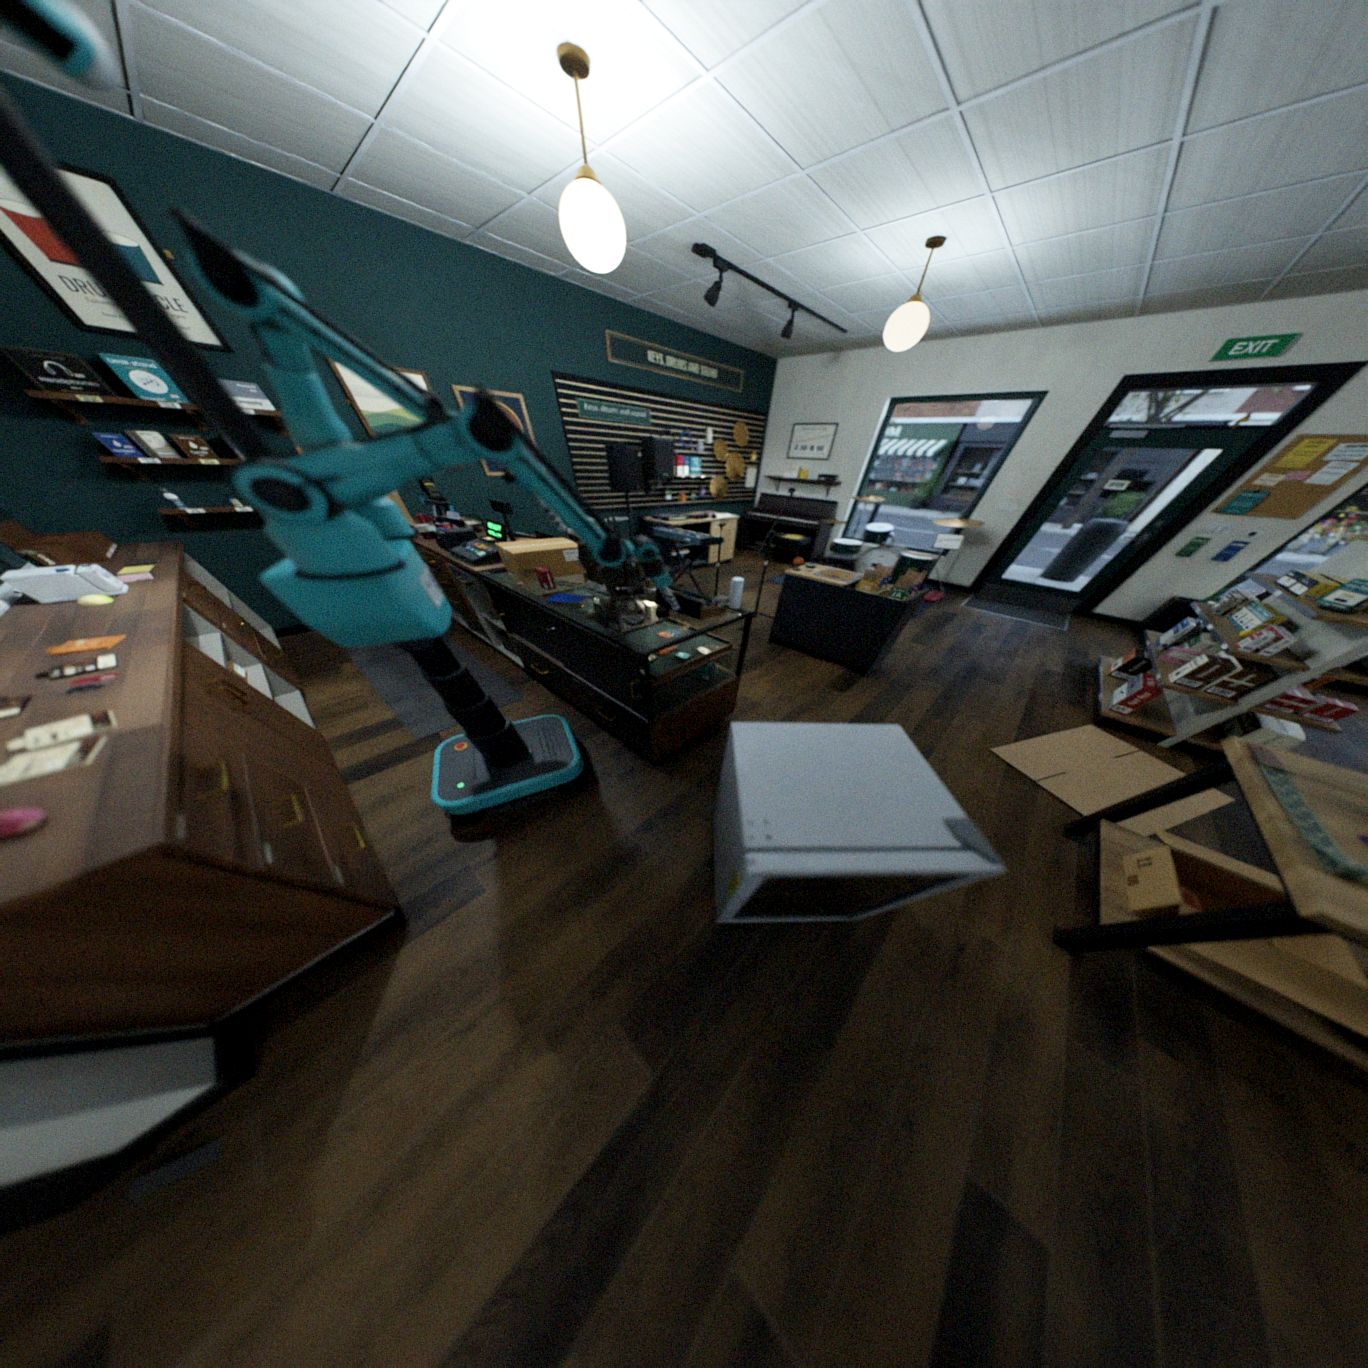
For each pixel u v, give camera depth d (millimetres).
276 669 1846
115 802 625
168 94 1327
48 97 1333
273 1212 694
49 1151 608
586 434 3303
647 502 4204
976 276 2264
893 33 1019
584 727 1951
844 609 2349
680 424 3927
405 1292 635
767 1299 645
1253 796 895
